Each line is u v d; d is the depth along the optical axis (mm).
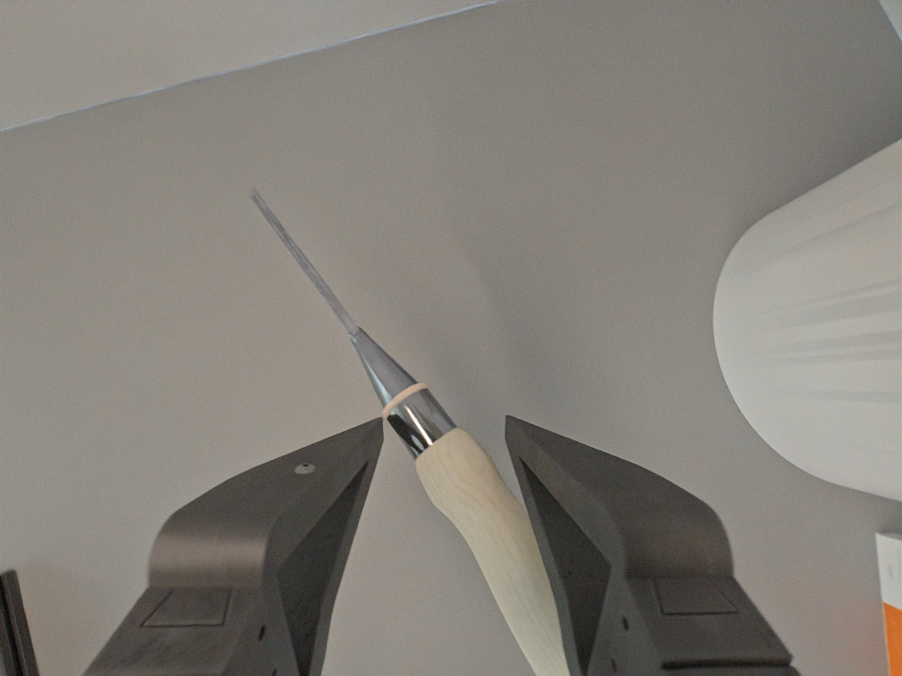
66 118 324
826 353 241
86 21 269
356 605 286
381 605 288
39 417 289
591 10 377
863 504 325
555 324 329
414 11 350
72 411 292
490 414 314
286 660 73
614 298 336
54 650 269
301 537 77
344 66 349
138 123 328
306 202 328
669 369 330
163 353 302
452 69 357
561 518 107
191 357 303
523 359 322
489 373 318
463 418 312
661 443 320
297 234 324
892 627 306
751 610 60
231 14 298
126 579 278
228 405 300
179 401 298
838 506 323
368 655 282
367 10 334
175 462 292
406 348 317
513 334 325
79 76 301
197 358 304
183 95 334
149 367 300
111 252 311
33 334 298
